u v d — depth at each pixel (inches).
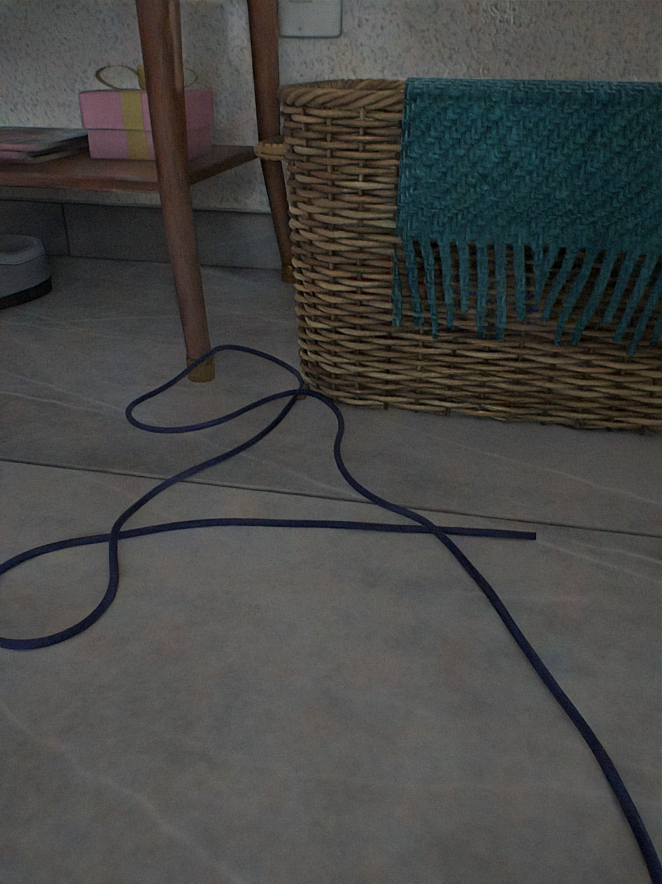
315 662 12.71
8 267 29.32
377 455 19.41
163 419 21.15
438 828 9.99
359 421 21.22
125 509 16.92
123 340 26.99
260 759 10.93
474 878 9.39
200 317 22.92
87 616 13.41
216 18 31.76
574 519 16.82
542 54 30.01
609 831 9.99
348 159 18.34
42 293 31.59
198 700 11.92
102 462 18.86
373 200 18.60
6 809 10.15
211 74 32.82
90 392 22.77
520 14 29.54
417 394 21.14
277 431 20.58
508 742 11.27
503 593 14.44
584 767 10.89
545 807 10.30
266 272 35.90
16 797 10.31
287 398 22.59
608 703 11.99
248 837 9.83
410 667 12.64
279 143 24.63
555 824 10.07
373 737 11.32
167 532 16.12
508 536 16.01
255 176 34.48
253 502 17.26
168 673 12.43
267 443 19.93
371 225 19.03
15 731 11.32
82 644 13.01
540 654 12.96
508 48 30.15
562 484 18.21
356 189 18.69
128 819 10.04
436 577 14.85
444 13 30.03
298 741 11.23
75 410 21.60
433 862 9.57
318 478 18.30
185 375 22.70
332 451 19.57
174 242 22.14
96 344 26.58
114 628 13.39
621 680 12.44
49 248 37.76
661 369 19.45
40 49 33.77
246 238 35.51
